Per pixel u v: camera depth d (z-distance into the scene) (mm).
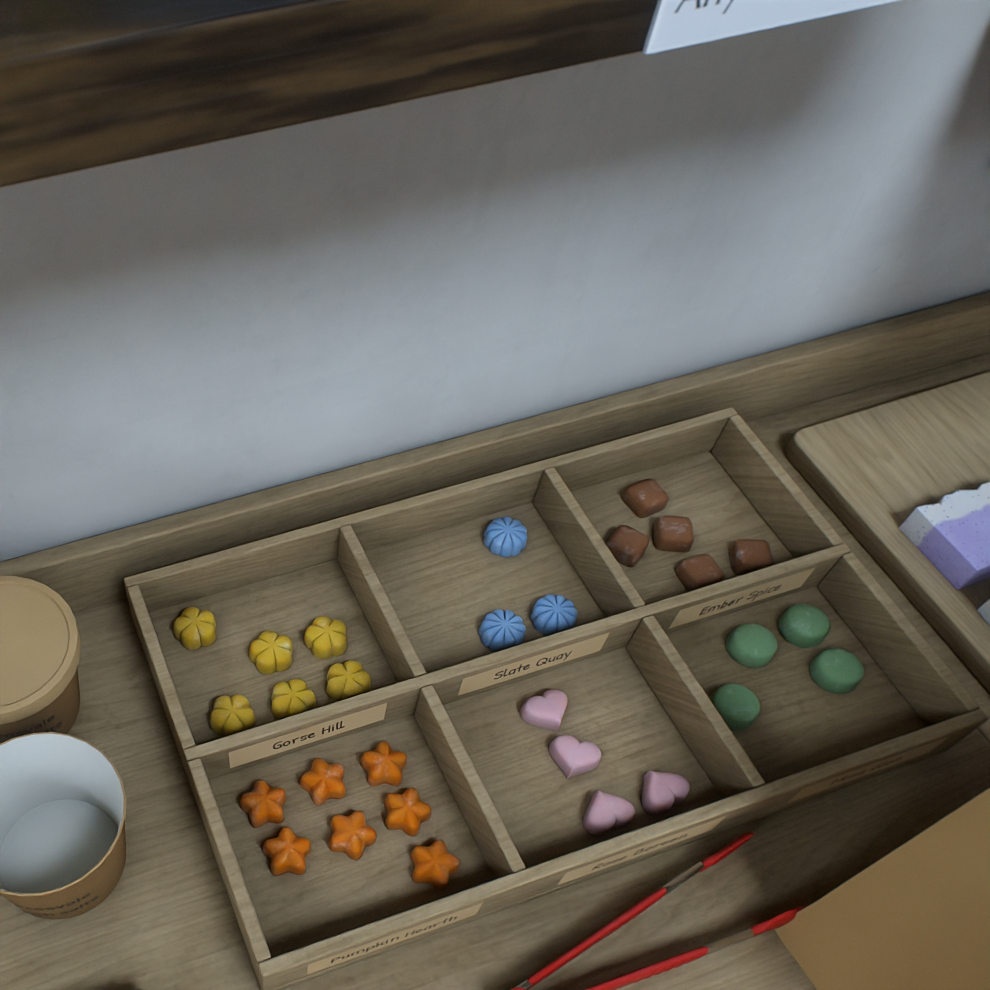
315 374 597
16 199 444
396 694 602
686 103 523
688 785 597
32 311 495
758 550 684
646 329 665
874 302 725
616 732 628
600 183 548
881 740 623
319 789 597
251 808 593
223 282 519
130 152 232
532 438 696
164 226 480
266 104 233
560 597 666
